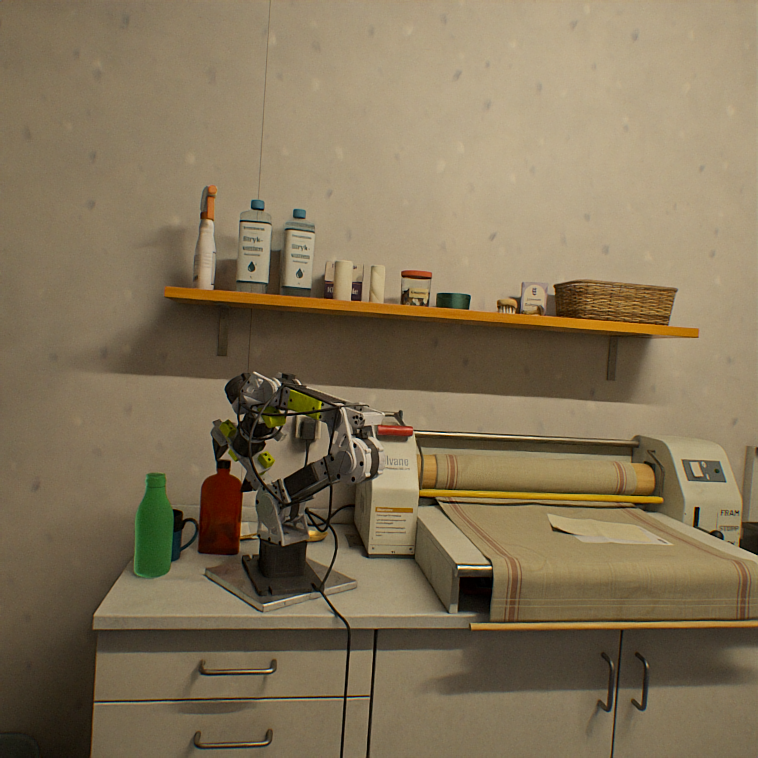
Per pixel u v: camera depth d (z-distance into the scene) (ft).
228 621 3.700
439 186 5.836
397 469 4.958
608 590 3.926
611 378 6.161
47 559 5.438
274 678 3.841
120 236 5.423
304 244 5.323
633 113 6.102
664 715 4.262
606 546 4.400
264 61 5.548
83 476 5.456
